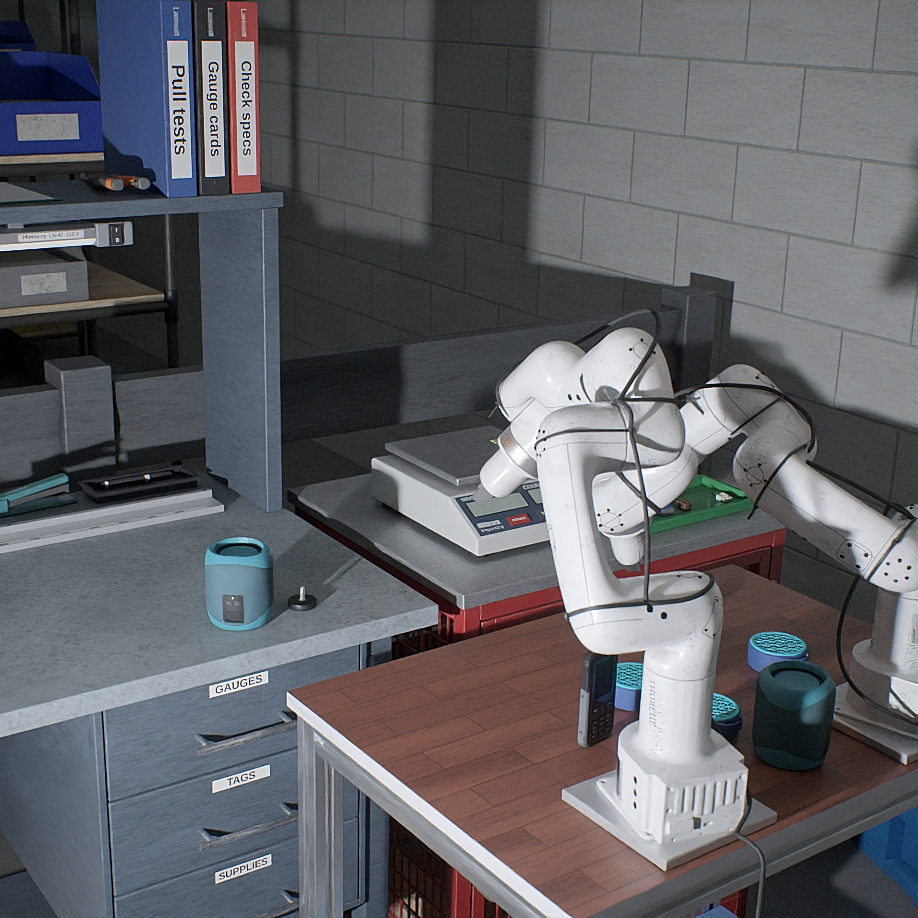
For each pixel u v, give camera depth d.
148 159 2.240
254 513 2.450
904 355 3.320
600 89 4.061
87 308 3.324
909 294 3.282
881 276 3.340
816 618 2.169
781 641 2.005
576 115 4.166
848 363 3.463
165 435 2.852
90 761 1.912
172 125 2.171
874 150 3.301
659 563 2.374
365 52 5.076
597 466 1.542
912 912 2.903
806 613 2.186
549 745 1.776
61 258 3.440
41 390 2.683
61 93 3.455
